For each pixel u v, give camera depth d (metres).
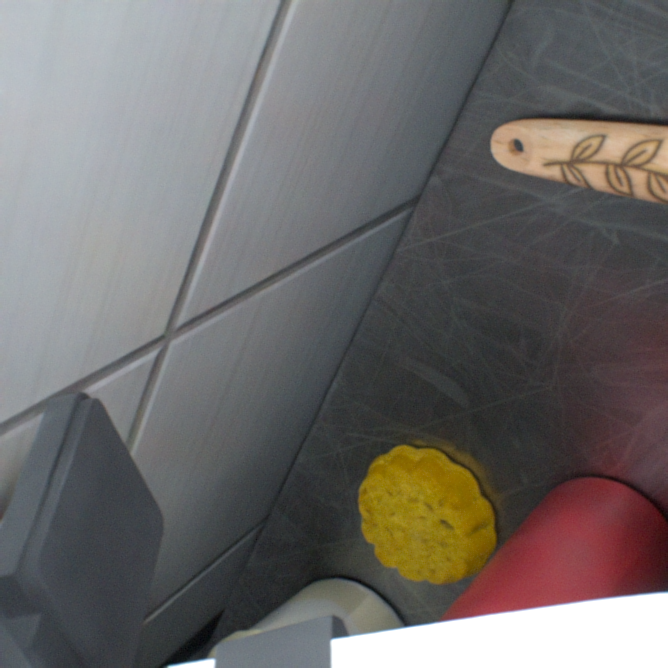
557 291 0.394
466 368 0.425
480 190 0.396
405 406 0.446
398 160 0.434
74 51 0.233
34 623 0.155
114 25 0.239
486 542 0.440
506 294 0.405
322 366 0.515
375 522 0.457
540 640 0.112
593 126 0.355
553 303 0.397
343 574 0.495
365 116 0.381
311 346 0.484
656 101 0.354
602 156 0.352
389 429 0.454
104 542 0.174
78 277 0.289
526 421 0.419
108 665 0.167
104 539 0.175
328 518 0.488
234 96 0.299
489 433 0.430
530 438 0.421
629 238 0.374
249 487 0.536
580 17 0.357
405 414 0.447
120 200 0.283
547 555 0.366
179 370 0.380
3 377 0.288
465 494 0.435
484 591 0.353
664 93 0.352
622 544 0.379
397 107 0.400
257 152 0.330
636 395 0.393
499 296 0.407
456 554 0.442
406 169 0.448
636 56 0.352
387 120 0.400
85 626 0.163
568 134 0.357
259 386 0.459
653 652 0.107
